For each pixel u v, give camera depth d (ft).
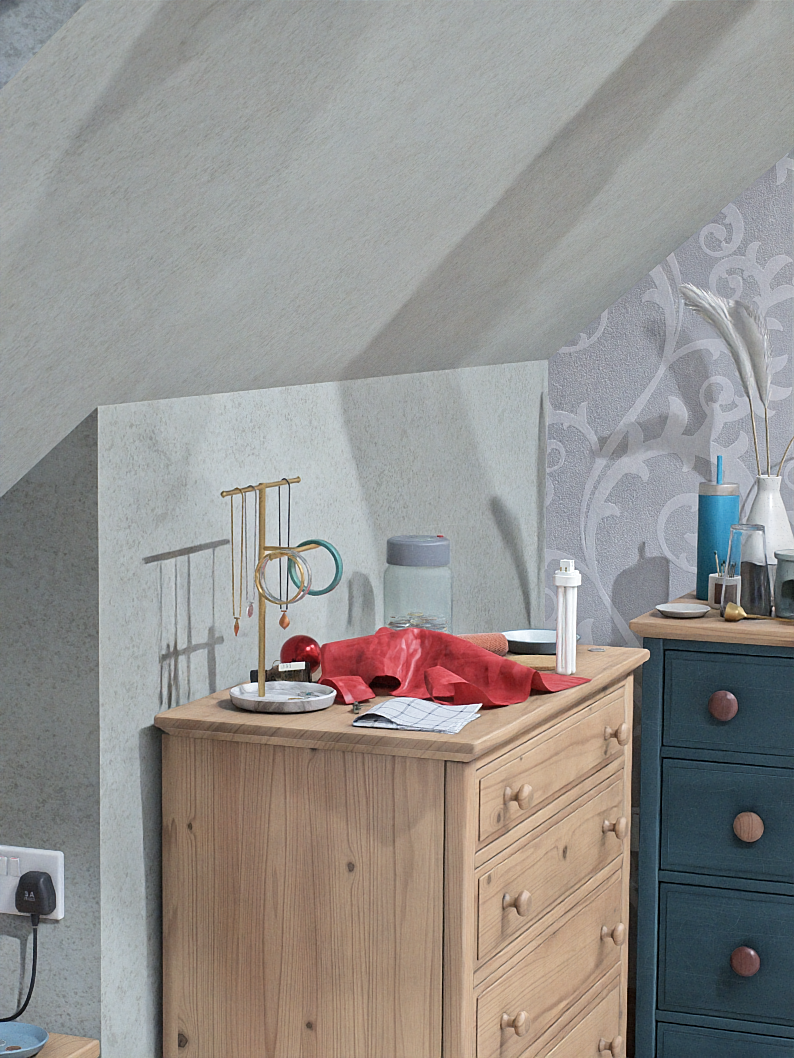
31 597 9.647
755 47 11.409
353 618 12.053
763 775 12.840
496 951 9.919
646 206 12.878
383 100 8.507
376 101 8.466
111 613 9.637
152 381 9.645
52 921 9.764
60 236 7.590
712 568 13.753
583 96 10.176
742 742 12.863
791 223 14.192
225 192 8.253
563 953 10.786
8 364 8.322
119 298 8.489
